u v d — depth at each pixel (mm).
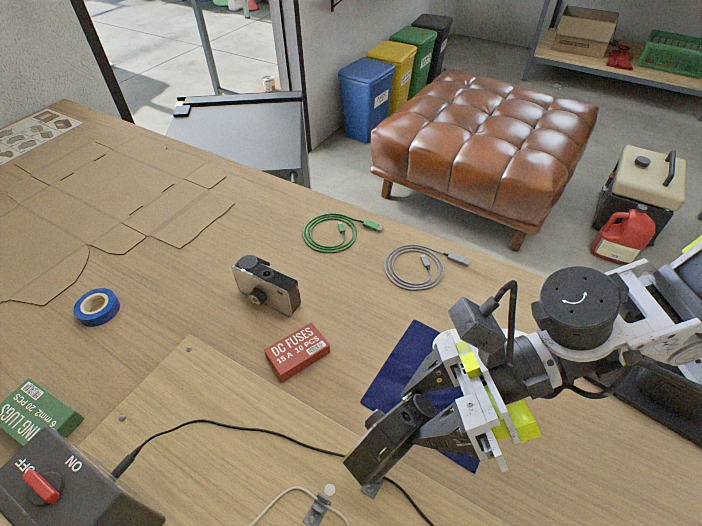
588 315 330
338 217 812
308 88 2252
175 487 474
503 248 1933
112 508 359
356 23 2420
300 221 806
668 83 2710
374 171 2041
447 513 453
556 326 345
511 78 3207
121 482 439
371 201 2180
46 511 352
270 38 3856
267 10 4449
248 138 1449
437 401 553
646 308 361
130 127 1066
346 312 656
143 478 480
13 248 759
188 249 757
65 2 1115
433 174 1819
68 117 1108
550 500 471
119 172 922
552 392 393
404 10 2887
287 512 456
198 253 749
